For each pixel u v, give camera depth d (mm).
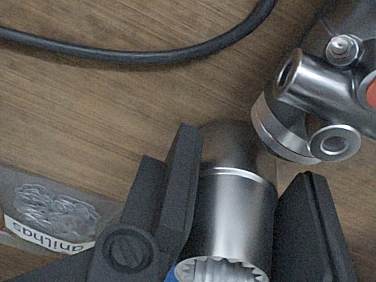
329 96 67
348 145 74
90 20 98
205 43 95
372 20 66
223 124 115
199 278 104
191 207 79
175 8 92
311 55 67
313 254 85
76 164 146
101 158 141
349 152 75
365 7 67
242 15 91
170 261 79
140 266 68
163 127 124
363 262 169
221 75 105
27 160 149
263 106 90
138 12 94
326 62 68
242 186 100
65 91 118
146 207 84
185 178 84
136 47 102
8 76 117
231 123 115
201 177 105
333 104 68
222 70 104
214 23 94
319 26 74
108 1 93
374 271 174
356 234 153
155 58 100
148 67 107
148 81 110
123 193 156
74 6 96
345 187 133
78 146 138
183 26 95
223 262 110
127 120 124
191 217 77
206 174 105
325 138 74
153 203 85
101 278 61
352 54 65
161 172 94
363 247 160
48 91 119
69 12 97
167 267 73
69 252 175
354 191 133
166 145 130
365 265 171
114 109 121
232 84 107
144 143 131
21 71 115
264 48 97
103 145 135
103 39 102
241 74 104
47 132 134
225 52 99
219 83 107
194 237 93
